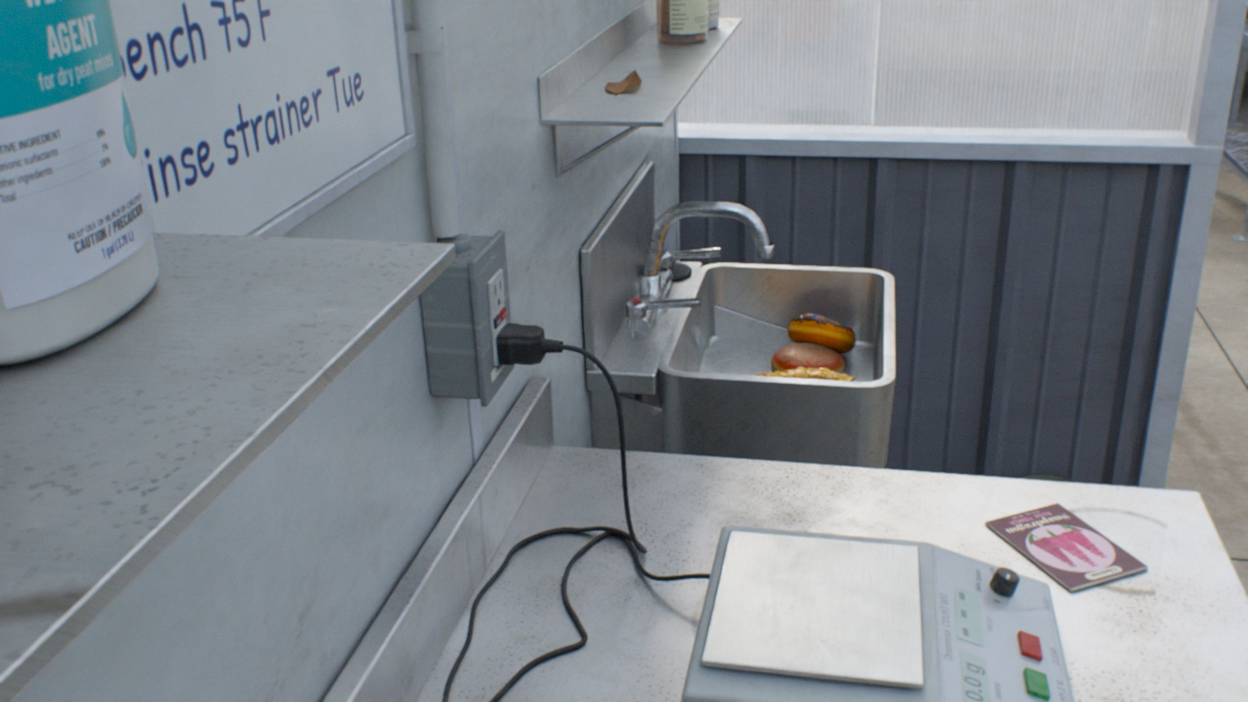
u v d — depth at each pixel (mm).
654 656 923
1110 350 2103
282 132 668
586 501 1142
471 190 1022
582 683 896
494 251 933
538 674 908
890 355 1485
